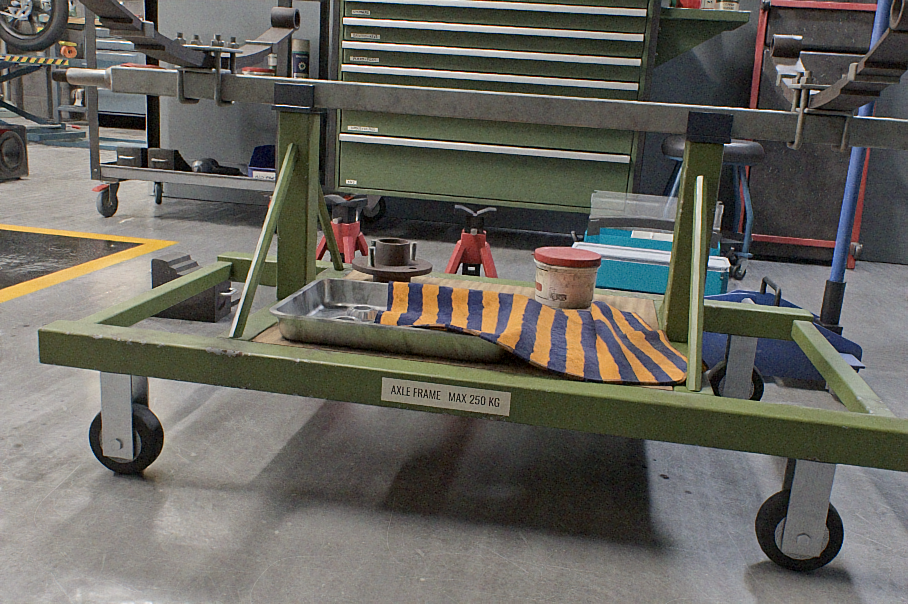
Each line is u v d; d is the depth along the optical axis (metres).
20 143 3.873
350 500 1.138
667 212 2.746
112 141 6.102
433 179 2.928
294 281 1.336
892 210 3.200
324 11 3.230
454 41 2.812
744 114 1.174
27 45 5.709
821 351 1.299
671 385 1.066
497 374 1.063
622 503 1.181
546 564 1.015
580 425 1.026
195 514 1.075
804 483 0.998
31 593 0.894
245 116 3.542
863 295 2.645
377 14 2.834
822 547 1.019
